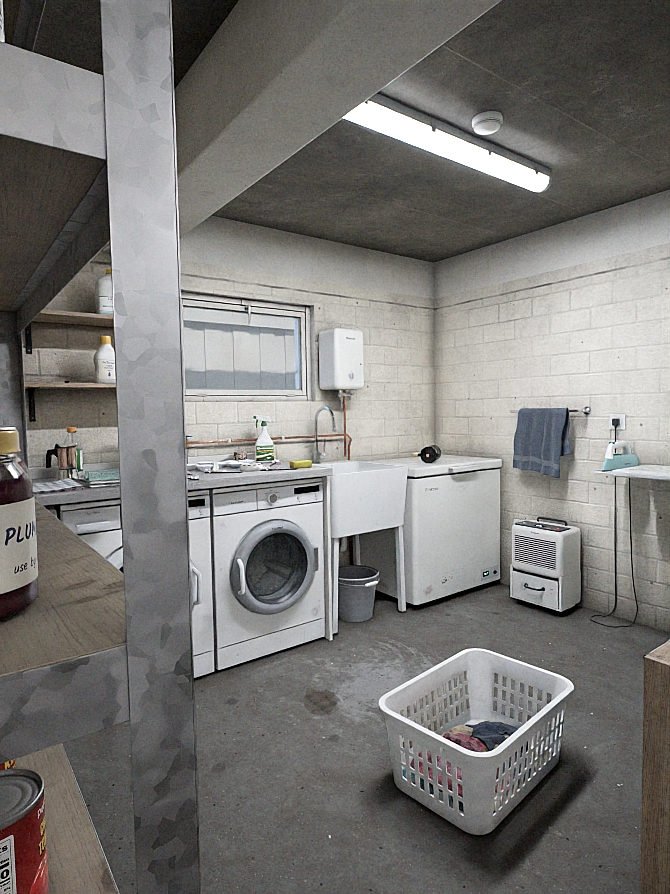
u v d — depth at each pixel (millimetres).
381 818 1574
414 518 3137
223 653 2472
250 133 1533
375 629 2928
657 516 2833
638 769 1767
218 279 3003
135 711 288
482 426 3715
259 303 3214
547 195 2764
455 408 3901
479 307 3687
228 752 1892
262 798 1664
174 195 290
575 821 1550
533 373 3379
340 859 1433
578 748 1881
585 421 3123
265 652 2604
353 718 2087
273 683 2366
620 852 1440
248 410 3142
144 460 285
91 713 276
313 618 2762
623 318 2923
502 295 3534
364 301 3624
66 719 269
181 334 295
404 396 3874
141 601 287
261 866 1416
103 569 421
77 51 1606
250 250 3112
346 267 3524
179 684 302
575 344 3149
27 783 463
